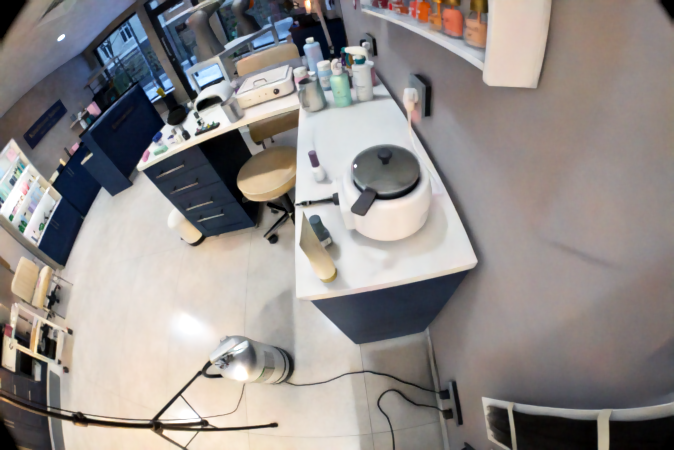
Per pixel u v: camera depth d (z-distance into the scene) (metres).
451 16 0.182
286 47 1.345
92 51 1.962
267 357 0.792
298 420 0.860
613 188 0.103
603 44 0.060
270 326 1.142
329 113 0.728
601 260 0.125
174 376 1.022
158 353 1.111
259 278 1.309
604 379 0.098
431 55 0.372
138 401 0.917
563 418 0.109
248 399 0.936
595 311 0.130
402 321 0.712
